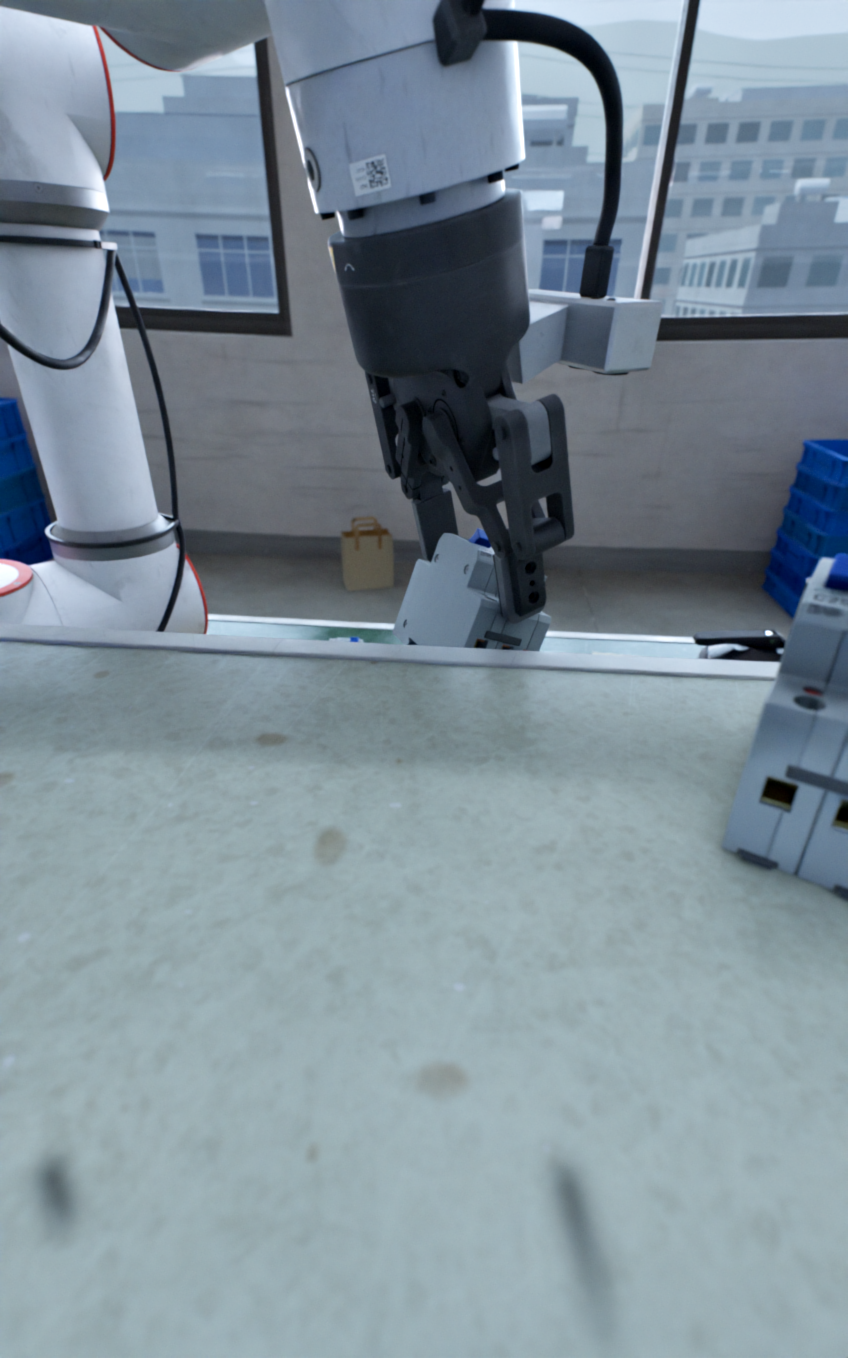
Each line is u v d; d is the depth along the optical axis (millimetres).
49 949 165
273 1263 114
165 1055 143
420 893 179
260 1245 116
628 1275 114
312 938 167
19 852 192
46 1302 111
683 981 159
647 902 178
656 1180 125
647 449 3203
